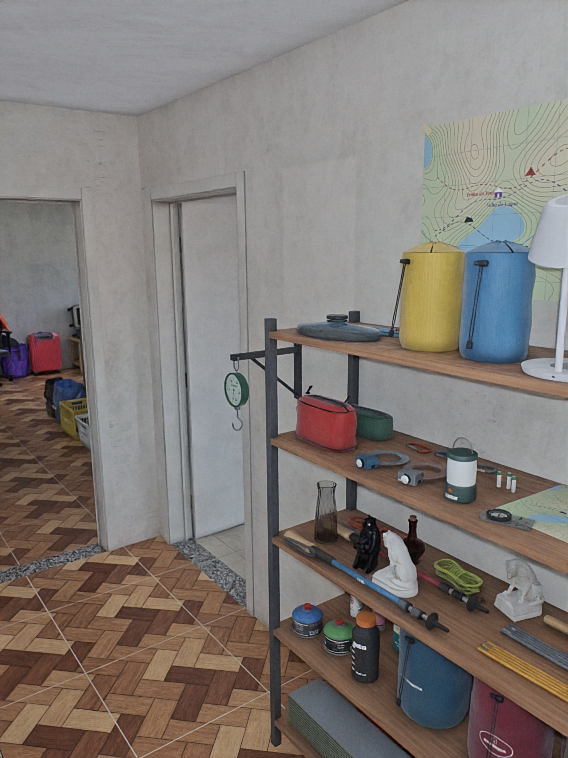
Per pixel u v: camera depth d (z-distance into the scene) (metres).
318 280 2.374
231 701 2.557
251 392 2.880
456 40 1.740
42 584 3.456
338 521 2.198
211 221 3.650
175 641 2.948
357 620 1.923
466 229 1.794
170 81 2.743
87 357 3.625
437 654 1.691
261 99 2.515
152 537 4.000
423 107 1.863
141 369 3.758
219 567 3.625
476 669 1.465
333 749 2.075
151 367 3.784
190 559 3.720
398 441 2.016
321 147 2.259
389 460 1.839
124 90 2.894
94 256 3.462
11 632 3.027
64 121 3.261
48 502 4.568
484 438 1.844
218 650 2.880
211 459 3.931
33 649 2.897
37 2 1.849
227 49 2.303
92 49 2.291
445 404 1.947
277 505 2.125
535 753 1.510
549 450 1.675
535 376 1.267
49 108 3.207
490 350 1.419
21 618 3.140
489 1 1.642
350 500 2.339
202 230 3.624
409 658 1.748
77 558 3.742
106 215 3.475
